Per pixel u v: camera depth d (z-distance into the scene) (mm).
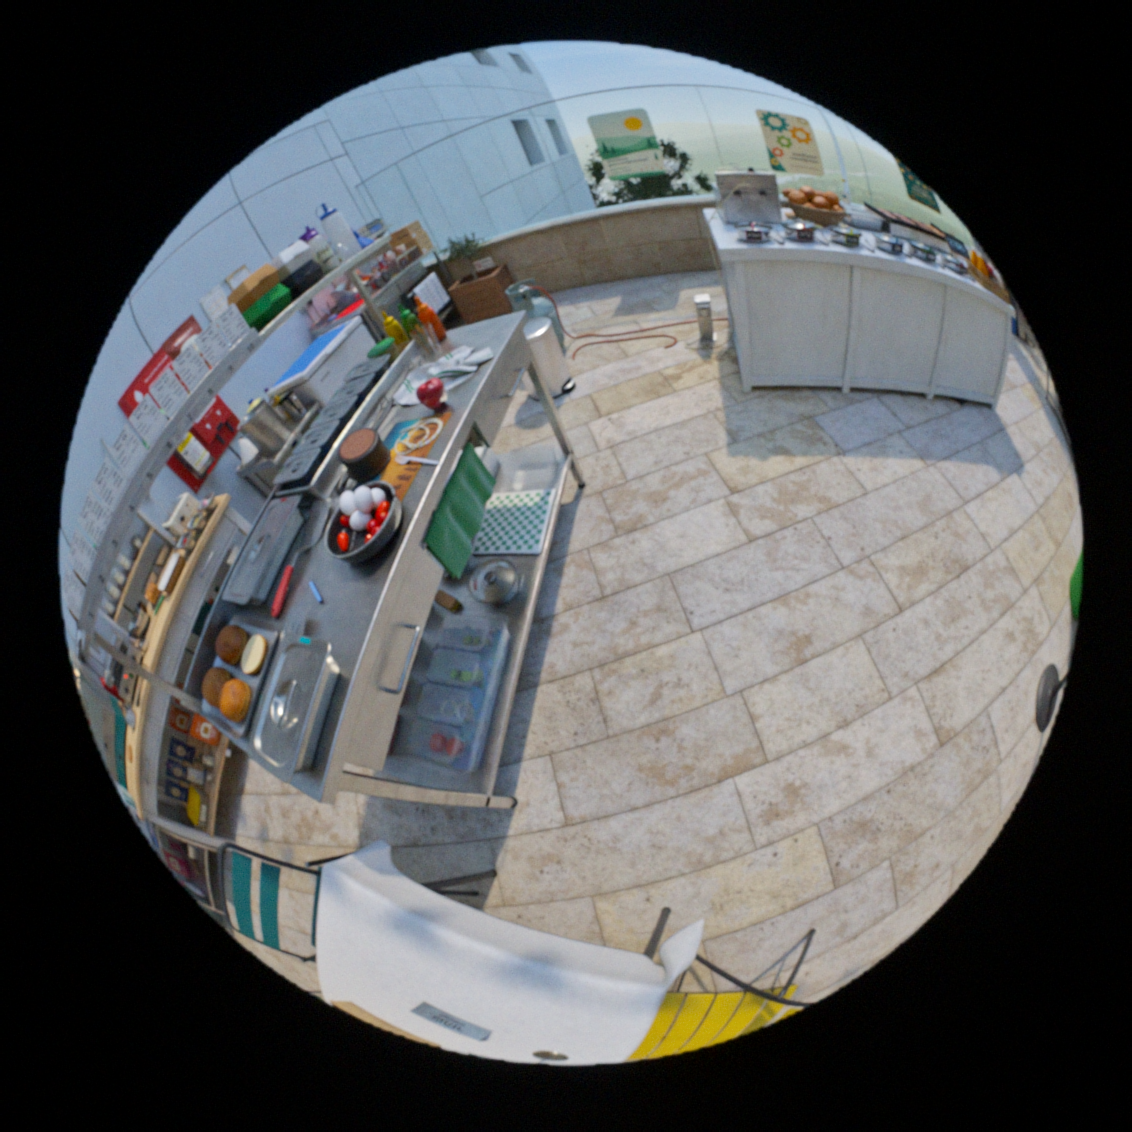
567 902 1040
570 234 3008
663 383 2266
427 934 495
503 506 1714
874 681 1131
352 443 928
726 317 2523
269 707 604
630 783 1227
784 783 1071
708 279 2949
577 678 1488
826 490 1583
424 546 921
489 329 1280
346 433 1053
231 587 857
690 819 1104
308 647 644
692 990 727
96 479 347
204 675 773
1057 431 1110
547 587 1742
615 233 2935
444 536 976
